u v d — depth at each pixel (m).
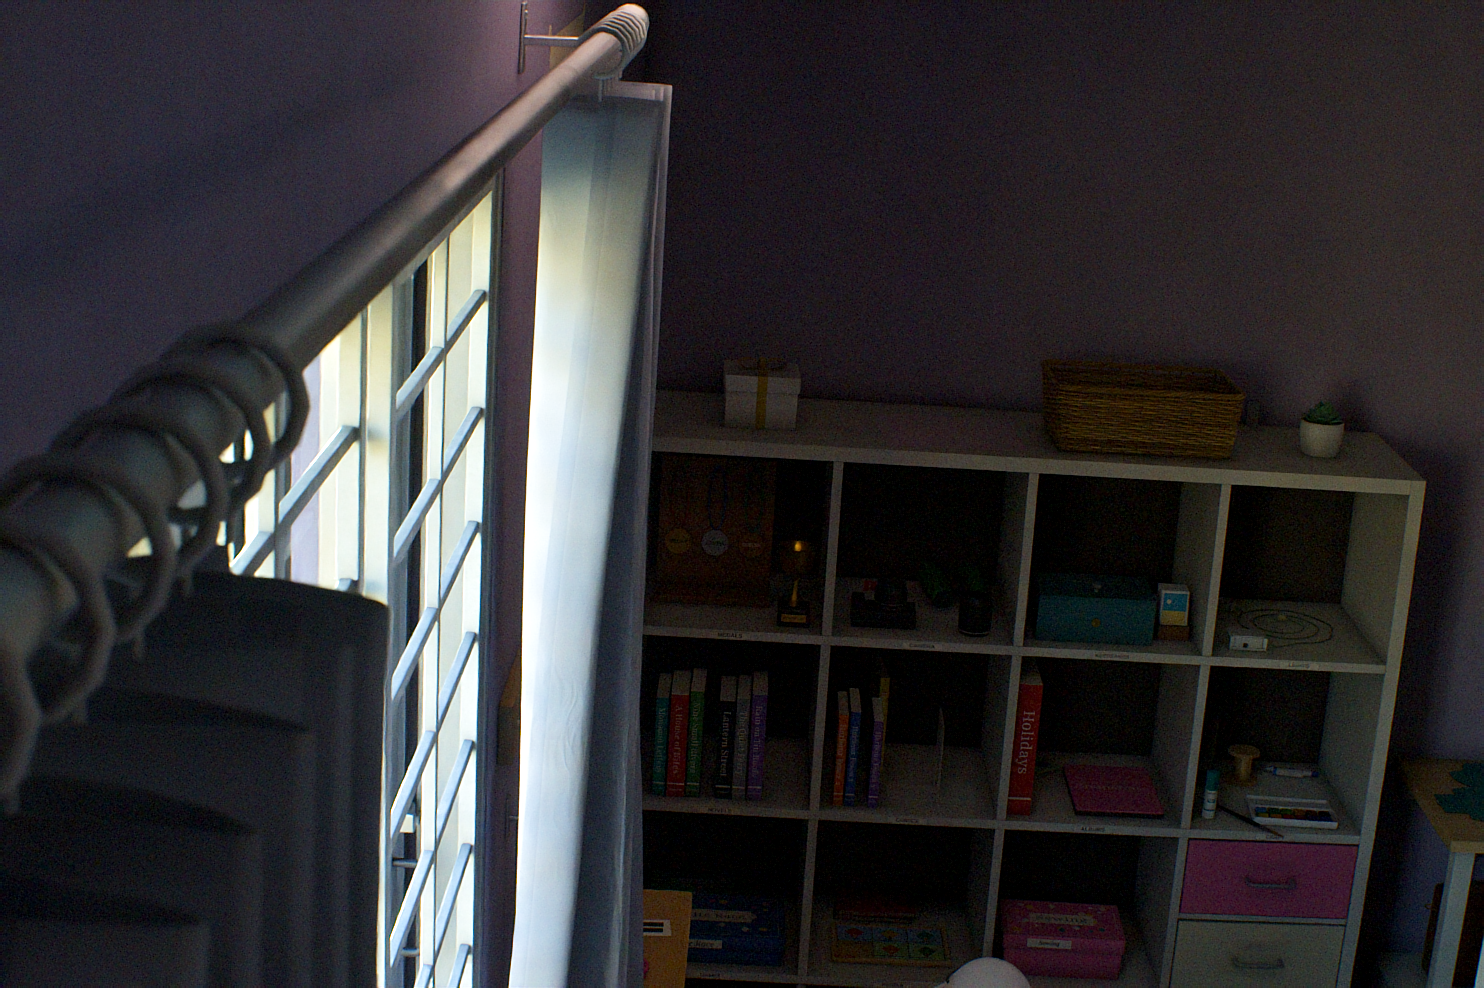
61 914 0.443
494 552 2.291
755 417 4.290
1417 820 4.803
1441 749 4.760
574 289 2.043
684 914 3.164
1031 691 4.342
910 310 4.539
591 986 2.241
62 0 0.781
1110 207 4.479
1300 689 4.709
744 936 4.494
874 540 4.641
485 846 2.361
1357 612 4.520
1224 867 4.399
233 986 0.464
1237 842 4.385
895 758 4.668
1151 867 4.654
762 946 4.490
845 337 4.555
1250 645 4.330
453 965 2.375
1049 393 4.343
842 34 4.401
